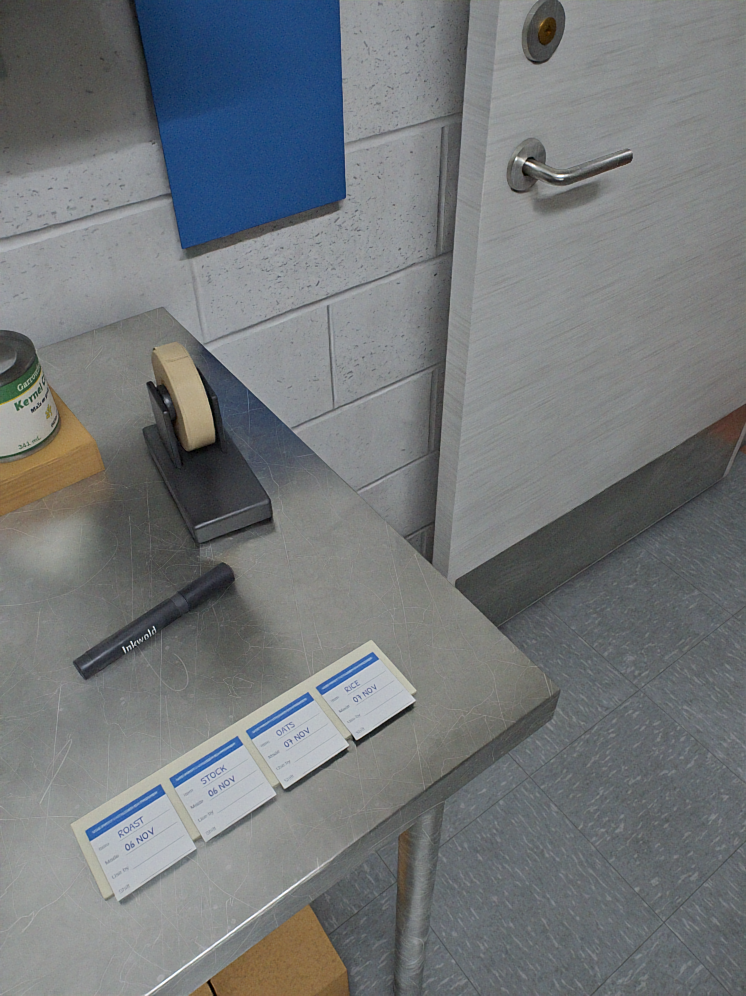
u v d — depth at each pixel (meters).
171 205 0.880
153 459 0.724
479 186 0.896
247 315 1.030
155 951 0.430
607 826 1.353
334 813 0.485
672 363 1.434
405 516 1.537
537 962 1.204
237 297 1.005
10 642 0.578
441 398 1.389
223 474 0.676
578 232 1.045
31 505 0.682
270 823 0.480
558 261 1.055
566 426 1.328
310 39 0.839
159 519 0.668
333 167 0.948
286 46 0.827
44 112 0.750
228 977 0.973
